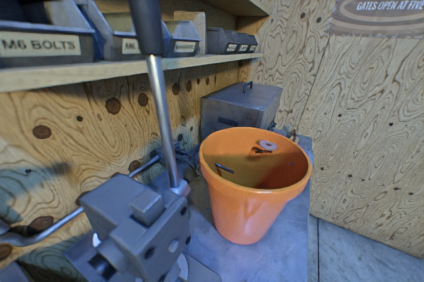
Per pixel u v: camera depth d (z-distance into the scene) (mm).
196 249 440
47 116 323
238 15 823
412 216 1061
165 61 303
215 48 534
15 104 282
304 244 463
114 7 359
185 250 437
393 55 761
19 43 157
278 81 1047
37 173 334
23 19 248
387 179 1025
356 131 978
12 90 153
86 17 222
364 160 1034
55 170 360
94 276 381
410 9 677
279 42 944
